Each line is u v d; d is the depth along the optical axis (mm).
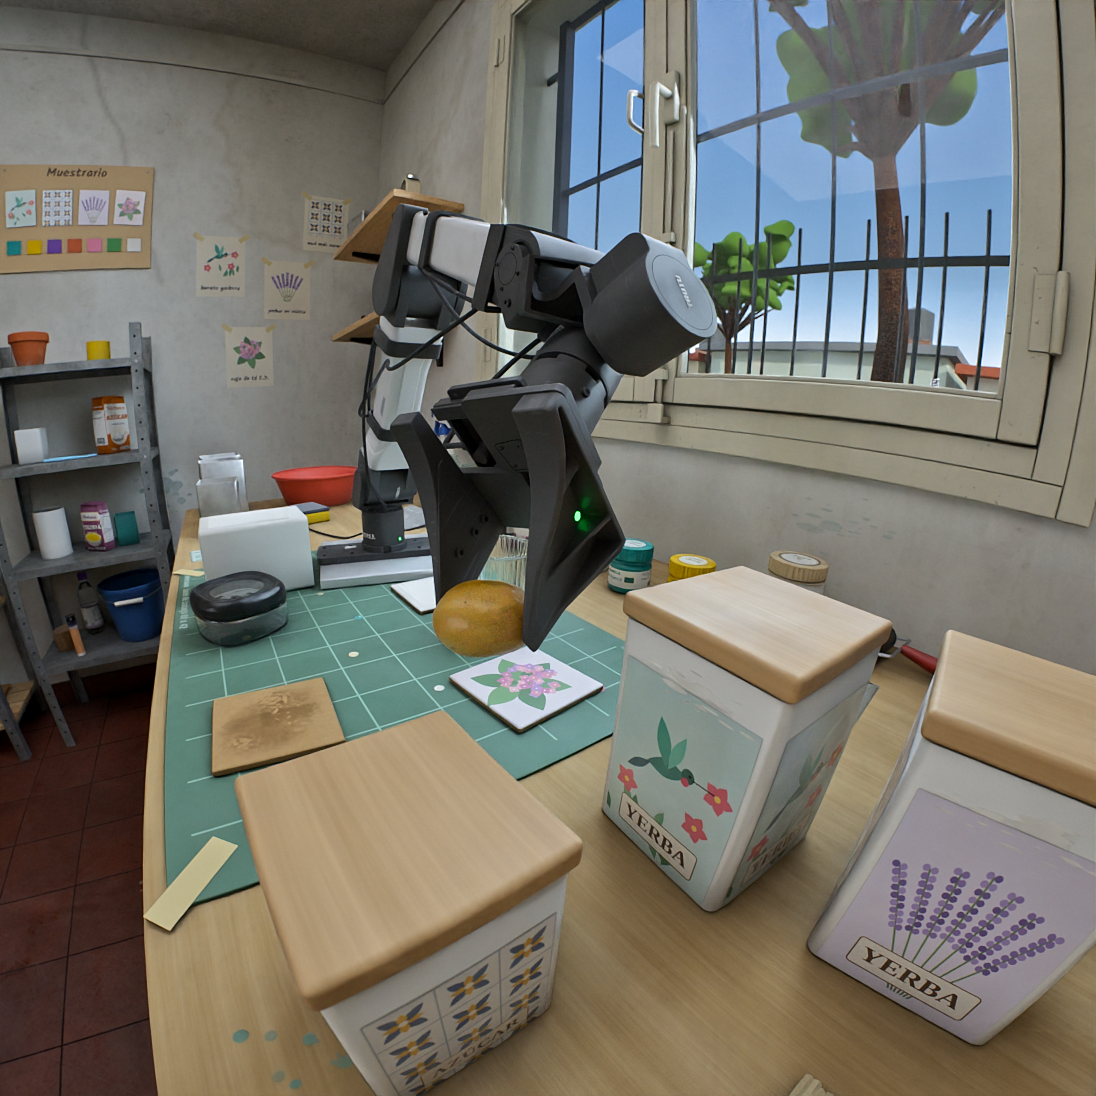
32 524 1175
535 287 274
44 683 1094
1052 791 103
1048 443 331
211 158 1175
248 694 351
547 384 203
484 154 959
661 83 552
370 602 560
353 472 1093
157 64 942
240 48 1062
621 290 230
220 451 1532
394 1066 105
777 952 179
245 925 180
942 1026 127
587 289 253
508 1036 145
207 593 443
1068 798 99
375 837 121
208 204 1231
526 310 267
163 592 1282
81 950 627
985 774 119
